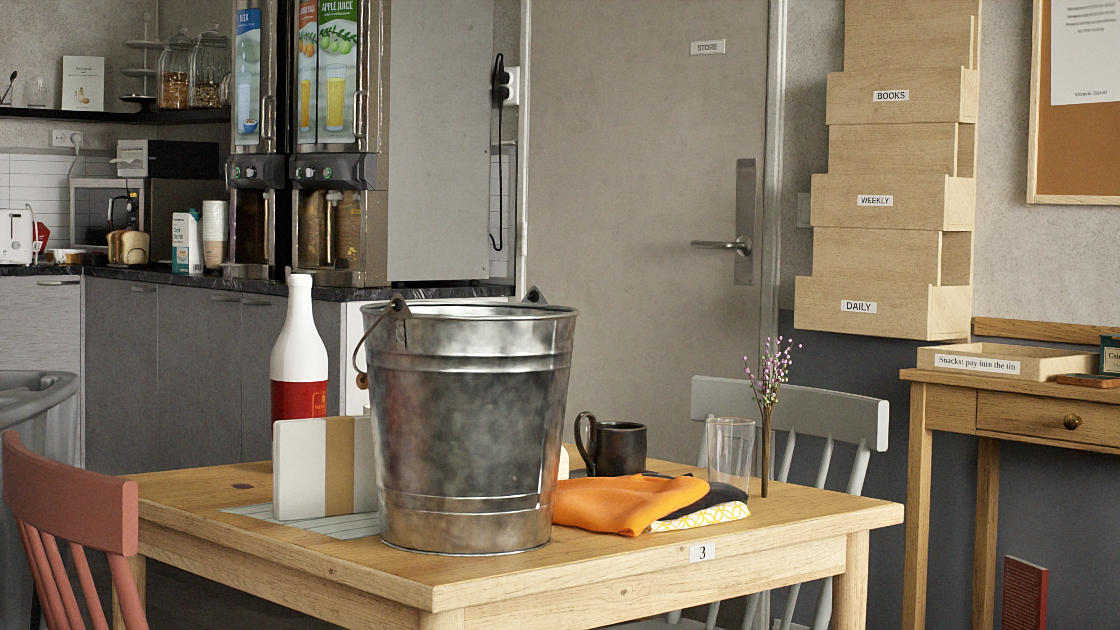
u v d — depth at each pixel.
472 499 1.833
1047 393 3.192
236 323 4.918
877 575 3.943
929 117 3.710
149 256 5.755
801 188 4.083
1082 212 3.515
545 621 1.855
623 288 4.539
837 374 4.016
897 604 3.902
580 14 4.634
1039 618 3.379
